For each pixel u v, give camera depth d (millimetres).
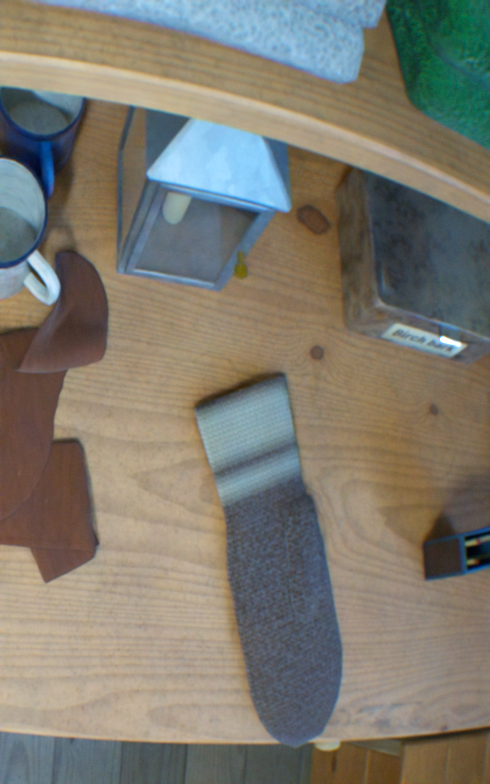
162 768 1445
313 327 698
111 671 657
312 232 711
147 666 658
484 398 698
